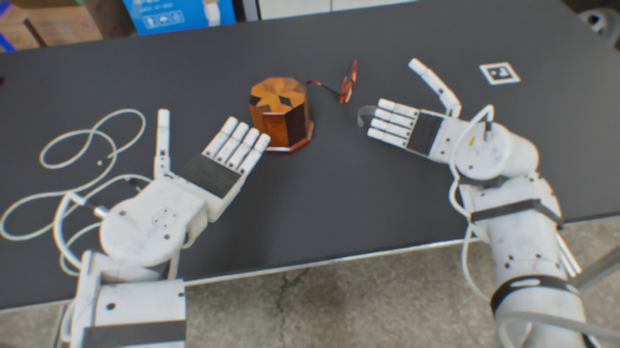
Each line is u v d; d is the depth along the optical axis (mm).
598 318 1257
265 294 1371
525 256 430
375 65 939
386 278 1383
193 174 493
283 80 741
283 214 682
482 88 864
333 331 1278
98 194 734
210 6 1379
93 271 348
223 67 969
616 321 1249
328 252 630
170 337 332
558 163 719
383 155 756
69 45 1075
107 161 787
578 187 683
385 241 637
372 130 707
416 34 1014
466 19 1046
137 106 892
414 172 725
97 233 678
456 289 1344
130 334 319
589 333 174
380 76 912
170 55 1016
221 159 545
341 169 739
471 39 986
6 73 1006
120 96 919
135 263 352
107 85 949
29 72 1003
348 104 855
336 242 641
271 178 735
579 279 1113
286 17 1105
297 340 1266
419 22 1050
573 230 1462
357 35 1026
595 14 1485
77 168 779
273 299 1358
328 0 1182
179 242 377
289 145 755
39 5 1197
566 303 391
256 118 722
